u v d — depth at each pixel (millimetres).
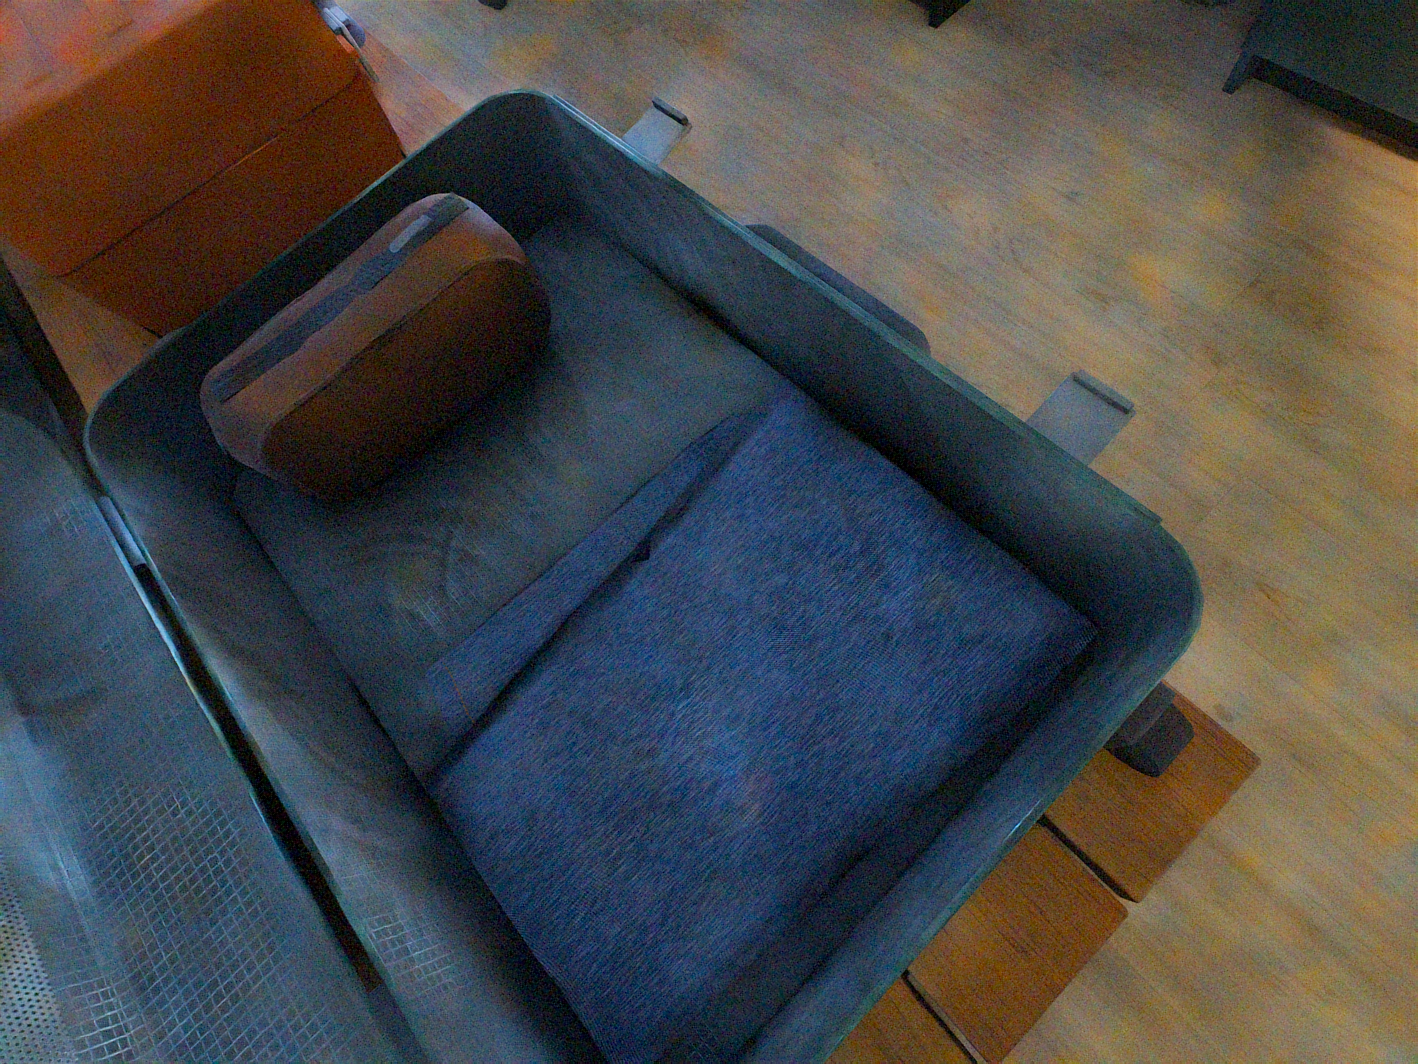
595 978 360
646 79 1378
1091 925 377
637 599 437
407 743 453
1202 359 982
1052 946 377
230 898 320
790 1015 353
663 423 511
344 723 433
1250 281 1014
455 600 485
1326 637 830
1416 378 925
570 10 1496
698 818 382
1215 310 1006
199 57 525
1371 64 964
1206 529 897
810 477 438
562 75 1422
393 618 488
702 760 393
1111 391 367
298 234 656
